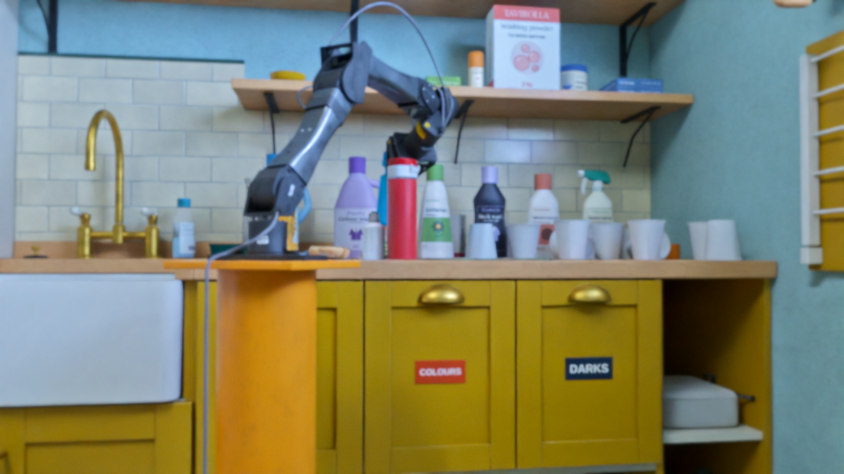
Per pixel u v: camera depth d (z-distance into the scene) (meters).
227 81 1.990
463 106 1.919
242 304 1.025
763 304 1.562
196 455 1.365
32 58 1.919
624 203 2.146
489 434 1.455
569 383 1.481
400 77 1.366
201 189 1.973
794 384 1.485
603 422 1.490
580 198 2.127
